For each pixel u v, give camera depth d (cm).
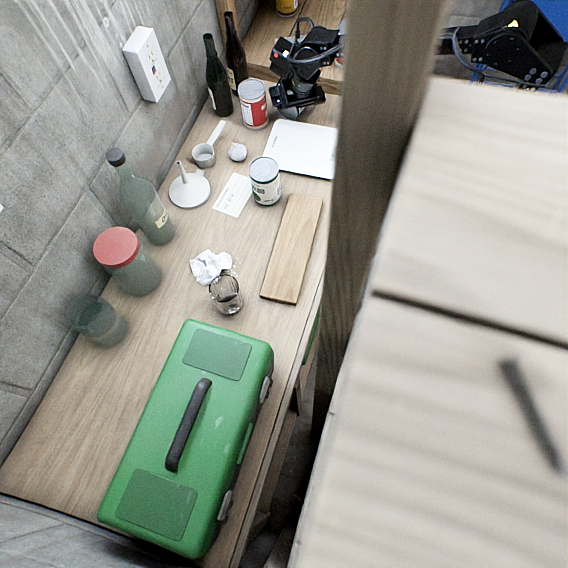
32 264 80.2
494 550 13.9
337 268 37.6
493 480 14.7
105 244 89.6
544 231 18.6
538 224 18.8
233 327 97.6
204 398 75.4
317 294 100.3
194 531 66.9
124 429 89.2
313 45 94.1
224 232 108.7
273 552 92.5
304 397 178.2
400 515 14.3
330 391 86.2
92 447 88.0
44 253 82.5
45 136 75.4
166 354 95.6
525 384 15.5
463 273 18.0
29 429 90.1
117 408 91.0
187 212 111.8
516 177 19.9
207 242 107.6
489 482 14.6
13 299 78.4
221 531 80.6
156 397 75.8
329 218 31.1
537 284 17.6
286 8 143.8
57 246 85.0
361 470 14.9
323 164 114.4
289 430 162.9
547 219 18.9
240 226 109.3
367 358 16.6
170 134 114.2
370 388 16.1
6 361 80.7
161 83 98.1
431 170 20.3
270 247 106.2
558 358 16.3
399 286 17.8
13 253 75.6
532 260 18.1
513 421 15.4
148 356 95.6
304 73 99.9
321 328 53.5
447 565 13.8
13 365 82.6
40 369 90.1
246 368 77.3
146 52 90.1
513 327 17.0
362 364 16.5
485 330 16.9
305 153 116.2
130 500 68.9
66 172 82.2
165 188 115.4
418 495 14.6
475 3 212.3
